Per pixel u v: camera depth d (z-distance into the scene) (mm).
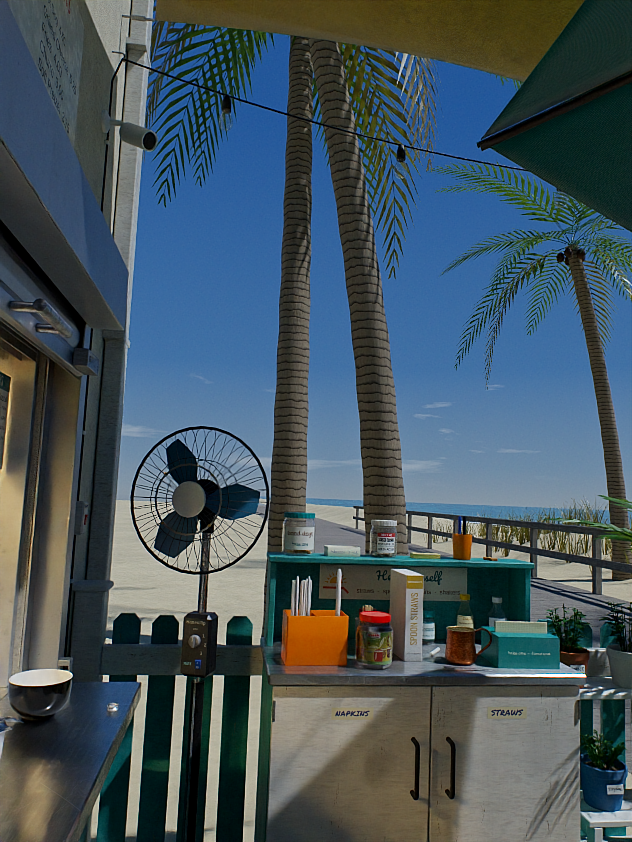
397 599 1883
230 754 2057
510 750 1689
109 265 1424
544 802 1687
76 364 1453
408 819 1633
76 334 1550
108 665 1998
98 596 1991
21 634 1497
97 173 1999
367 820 1619
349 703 1643
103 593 1996
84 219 1177
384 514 4815
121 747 2014
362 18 1954
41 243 1087
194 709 1877
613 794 1820
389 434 4898
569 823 1690
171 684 2055
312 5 1951
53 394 1612
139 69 2352
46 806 920
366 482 4934
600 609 8833
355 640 1866
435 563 1994
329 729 1629
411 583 1819
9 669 1468
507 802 1673
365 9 1906
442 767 1659
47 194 949
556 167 1134
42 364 1569
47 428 1587
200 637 1875
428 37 1984
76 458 1573
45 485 1586
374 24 1971
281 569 2056
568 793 1698
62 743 1149
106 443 2194
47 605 1557
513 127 1026
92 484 2180
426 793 1646
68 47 1561
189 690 2061
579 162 1133
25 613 1503
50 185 961
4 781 993
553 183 1170
